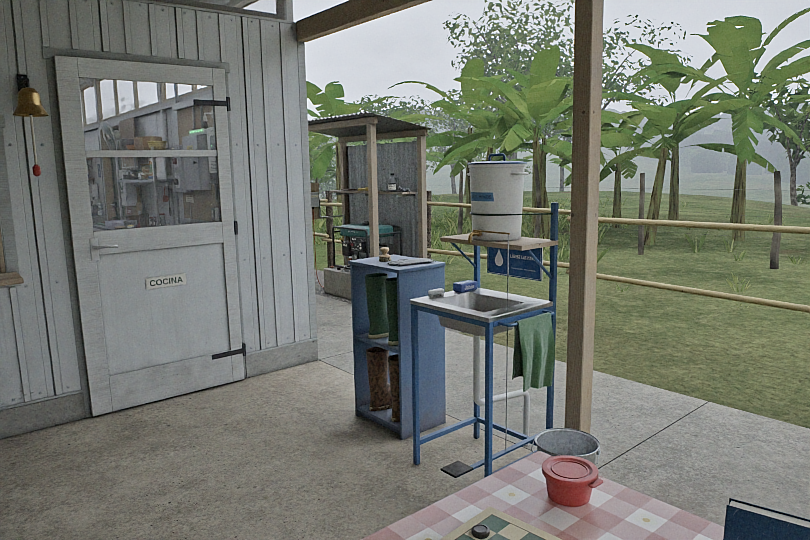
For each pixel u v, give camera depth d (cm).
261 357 432.1
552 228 269.1
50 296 340.5
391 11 345.9
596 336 512.6
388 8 341.7
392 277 361.7
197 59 378.9
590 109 251.0
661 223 470.4
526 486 132.6
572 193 262.5
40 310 337.9
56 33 326.8
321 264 955.4
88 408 360.3
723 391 381.5
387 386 350.4
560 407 363.5
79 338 352.7
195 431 339.5
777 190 803.7
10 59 314.4
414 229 683.2
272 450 314.9
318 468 295.0
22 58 317.3
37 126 326.5
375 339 339.8
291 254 438.5
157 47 362.4
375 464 298.0
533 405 367.6
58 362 347.0
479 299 293.7
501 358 459.6
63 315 346.0
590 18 245.2
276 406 374.2
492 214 267.6
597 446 252.6
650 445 310.8
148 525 248.0
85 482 283.5
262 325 429.9
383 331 342.7
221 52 387.6
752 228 418.9
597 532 115.0
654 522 117.6
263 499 267.4
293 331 447.9
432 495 268.4
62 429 343.7
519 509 123.7
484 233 271.8
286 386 408.9
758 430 324.0
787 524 85.4
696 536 112.5
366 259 345.5
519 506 124.8
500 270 298.0
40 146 328.6
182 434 335.7
